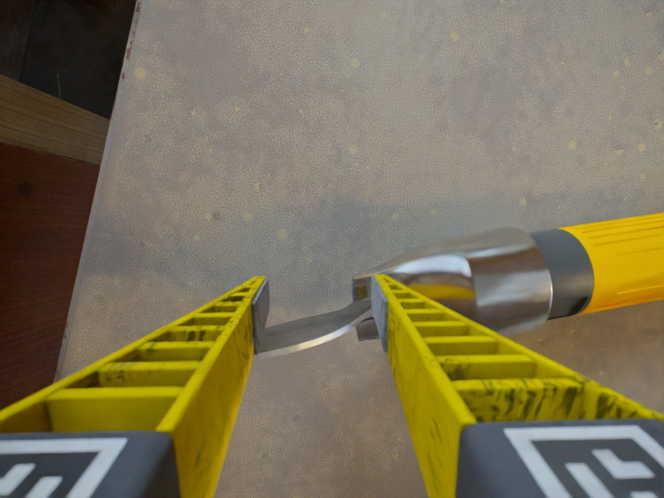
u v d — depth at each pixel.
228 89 0.192
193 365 0.078
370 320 0.168
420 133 0.205
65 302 0.708
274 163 0.199
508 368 0.079
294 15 0.192
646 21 0.212
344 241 0.207
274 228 0.202
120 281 0.197
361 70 0.198
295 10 0.192
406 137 0.205
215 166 0.196
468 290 0.160
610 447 0.053
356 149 0.202
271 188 0.200
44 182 0.597
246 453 0.215
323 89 0.197
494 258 0.164
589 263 0.172
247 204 0.200
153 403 0.068
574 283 0.171
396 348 0.108
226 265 0.202
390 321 0.117
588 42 0.209
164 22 0.186
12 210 0.559
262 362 0.210
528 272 0.164
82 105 0.823
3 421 0.061
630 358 0.234
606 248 0.175
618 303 0.182
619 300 0.182
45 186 0.601
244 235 0.201
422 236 0.212
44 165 0.589
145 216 0.195
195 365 0.078
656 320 0.233
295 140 0.199
